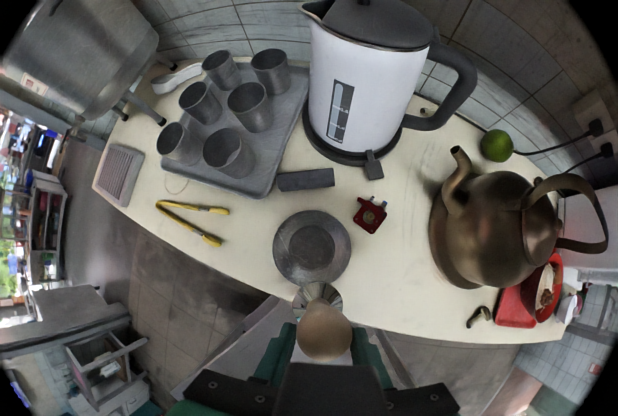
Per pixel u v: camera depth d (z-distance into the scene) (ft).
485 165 0.955
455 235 0.757
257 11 0.791
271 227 1.046
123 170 1.145
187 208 1.055
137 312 3.982
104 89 0.626
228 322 3.728
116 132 1.324
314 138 1.017
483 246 0.585
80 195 4.888
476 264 0.632
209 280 3.880
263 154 1.099
